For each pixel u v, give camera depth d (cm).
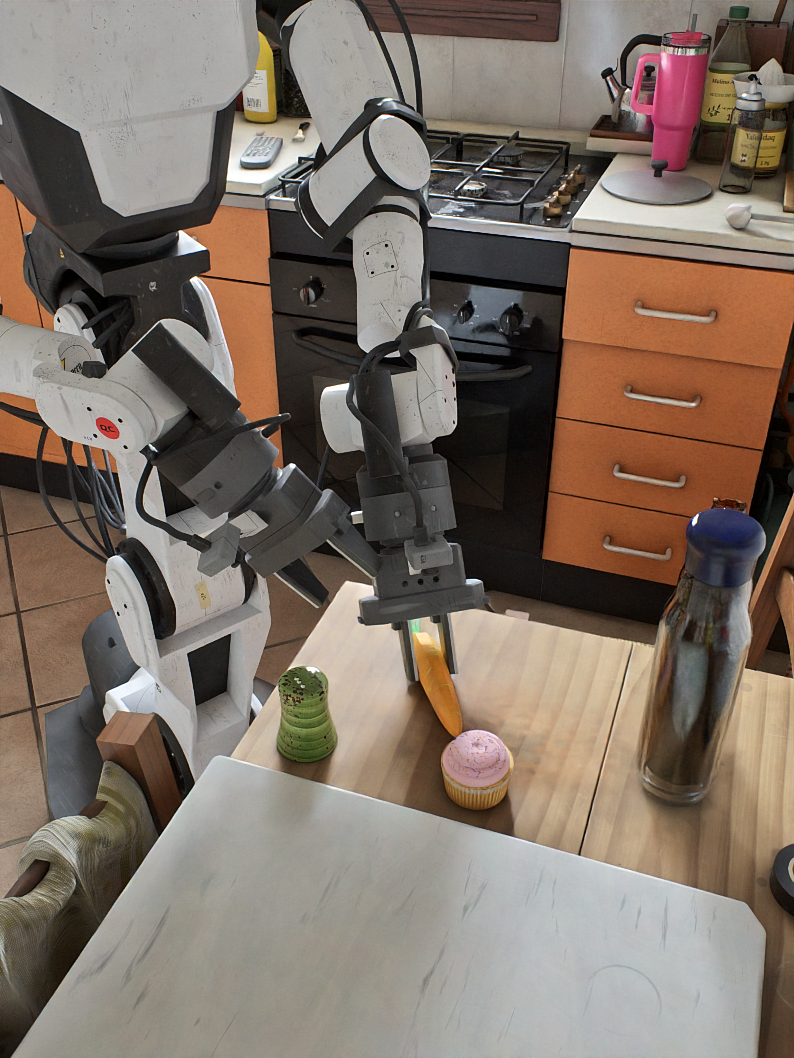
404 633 97.2
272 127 232.0
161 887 77.0
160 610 132.2
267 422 86.6
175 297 114.7
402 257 101.1
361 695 98.3
